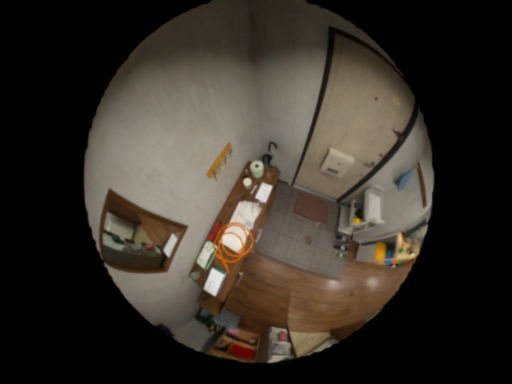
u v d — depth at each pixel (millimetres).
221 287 642
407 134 384
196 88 388
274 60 598
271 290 1189
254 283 1256
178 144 423
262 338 672
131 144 228
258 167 998
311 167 1443
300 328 783
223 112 618
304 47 441
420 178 328
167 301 423
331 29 232
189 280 712
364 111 605
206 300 950
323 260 1312
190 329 550
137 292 190
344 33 203
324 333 585
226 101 601
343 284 1056
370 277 956
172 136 381
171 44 164
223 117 636
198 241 758
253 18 328
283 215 1707
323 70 520
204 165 627
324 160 1157
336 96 655
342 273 1152
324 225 1562
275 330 745
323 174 1437
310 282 1183
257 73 729
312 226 1579
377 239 904
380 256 786
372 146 771
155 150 329
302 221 1634
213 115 555
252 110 932
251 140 1129
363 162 961
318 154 1217
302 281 1208
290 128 1058
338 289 1034
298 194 1841
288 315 955
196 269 708
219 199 903
